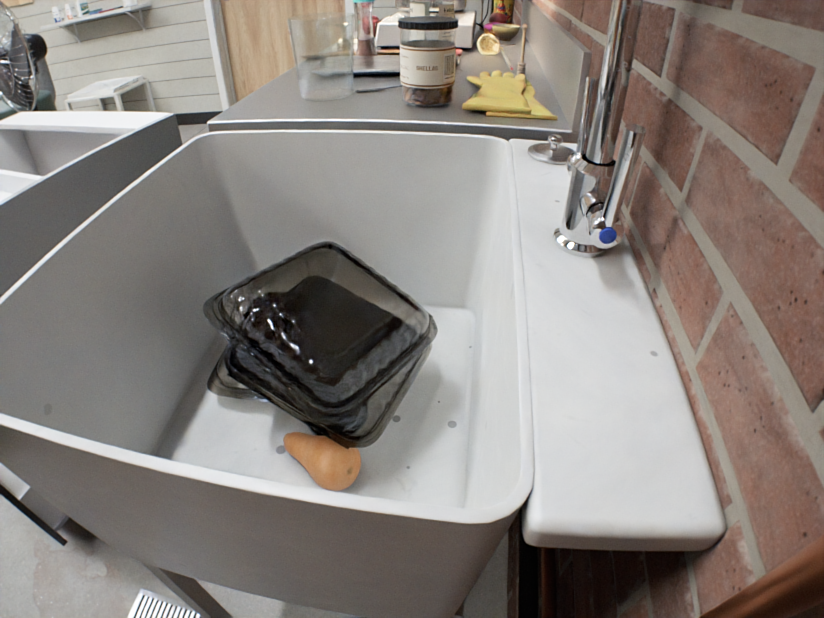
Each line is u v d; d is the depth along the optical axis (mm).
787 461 174
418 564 285
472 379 696
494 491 326
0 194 928
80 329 470
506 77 876
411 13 812
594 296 362
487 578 961
